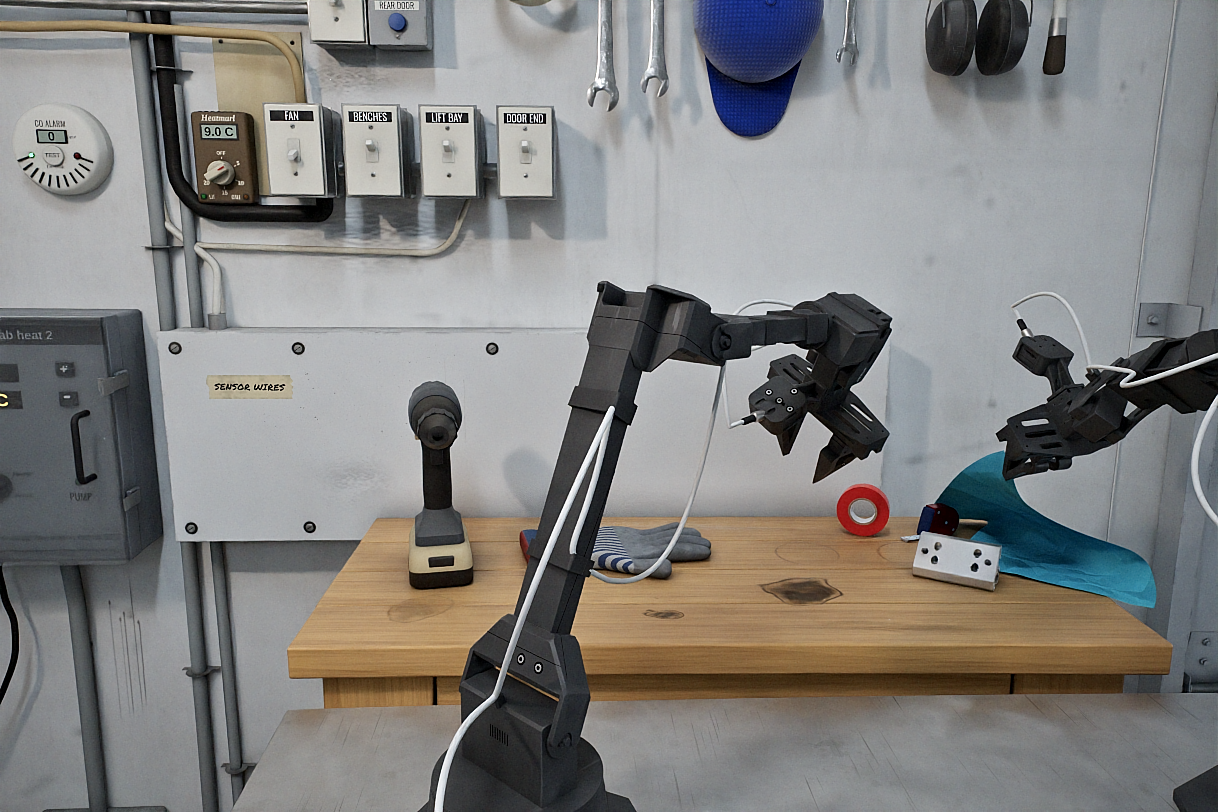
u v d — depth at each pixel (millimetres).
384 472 1316
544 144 1210
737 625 974
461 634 951
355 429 1302
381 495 1323
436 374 1289
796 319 807
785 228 1343
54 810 1494
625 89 1299
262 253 1334
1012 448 1003
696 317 657
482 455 1314
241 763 1483
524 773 626
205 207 1293
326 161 1221
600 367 666
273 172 1210
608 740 841
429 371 1288
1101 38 1300
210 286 1342
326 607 1016
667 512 1337
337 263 1339
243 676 1466
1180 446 1352
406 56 1284
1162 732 866
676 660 934
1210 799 755
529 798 626
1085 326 1382
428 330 1320
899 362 1387
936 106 1313
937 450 1416
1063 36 1235
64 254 1328
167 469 1395
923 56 1299
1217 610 1420
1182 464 1348
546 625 639
